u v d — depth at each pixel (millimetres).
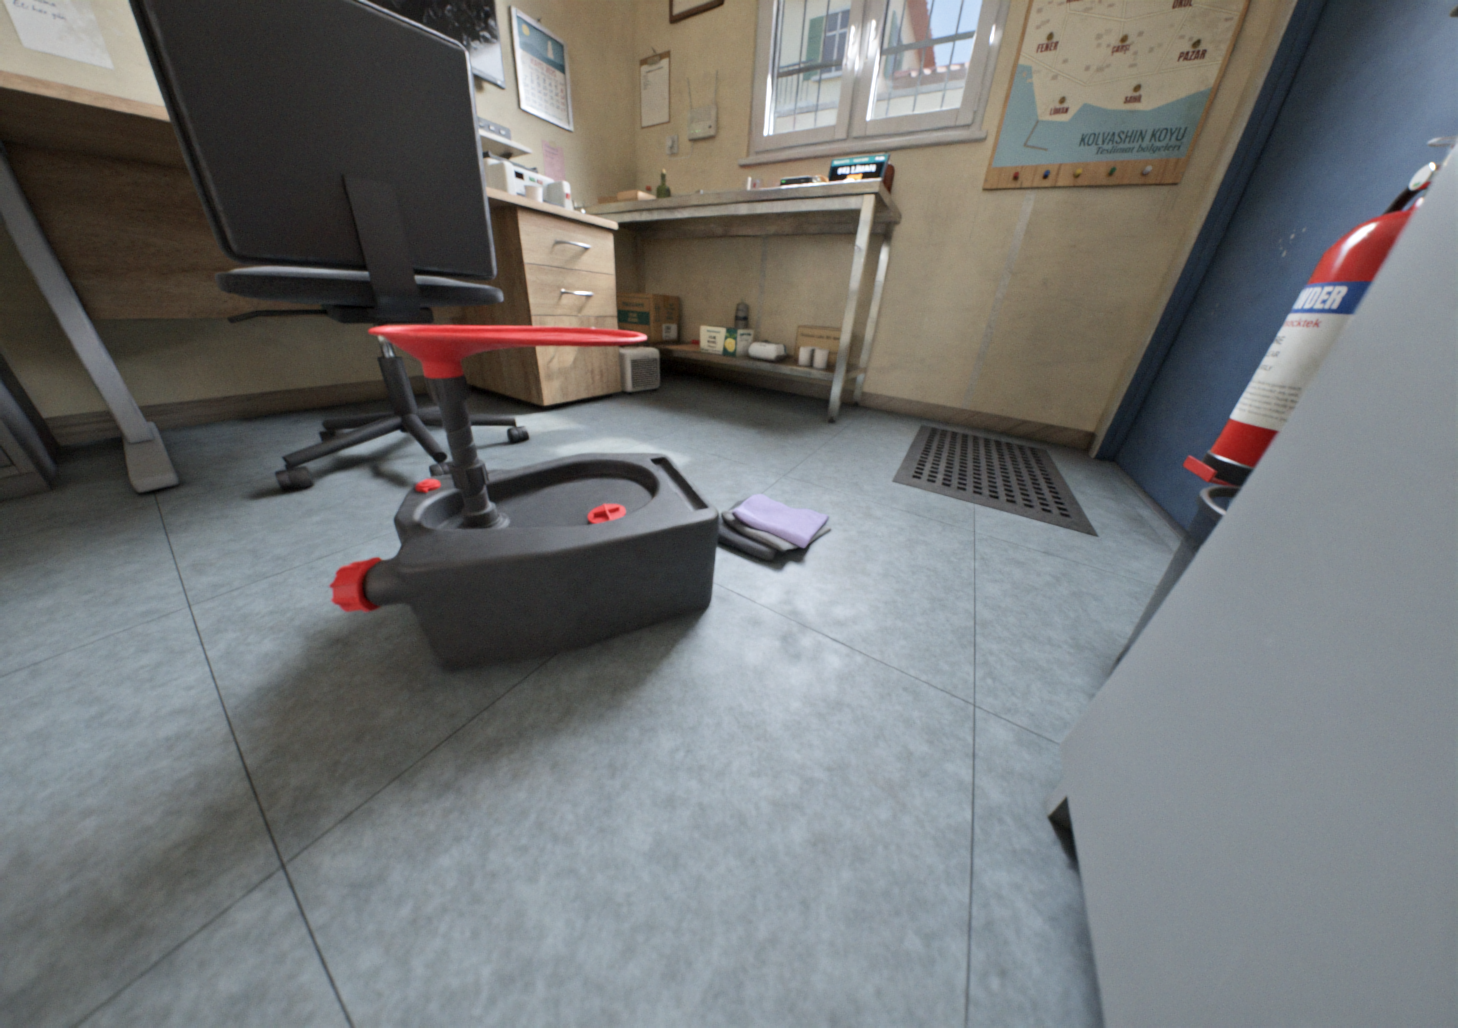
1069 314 1468
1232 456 550
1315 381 194
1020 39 1269
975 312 1627
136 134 678
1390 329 161
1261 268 904
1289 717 159
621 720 416
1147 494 1145
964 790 374
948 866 317
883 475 1137
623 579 476
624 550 459
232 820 303
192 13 449
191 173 516
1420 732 116
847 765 390
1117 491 1158
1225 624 208
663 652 504
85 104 552
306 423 1197
